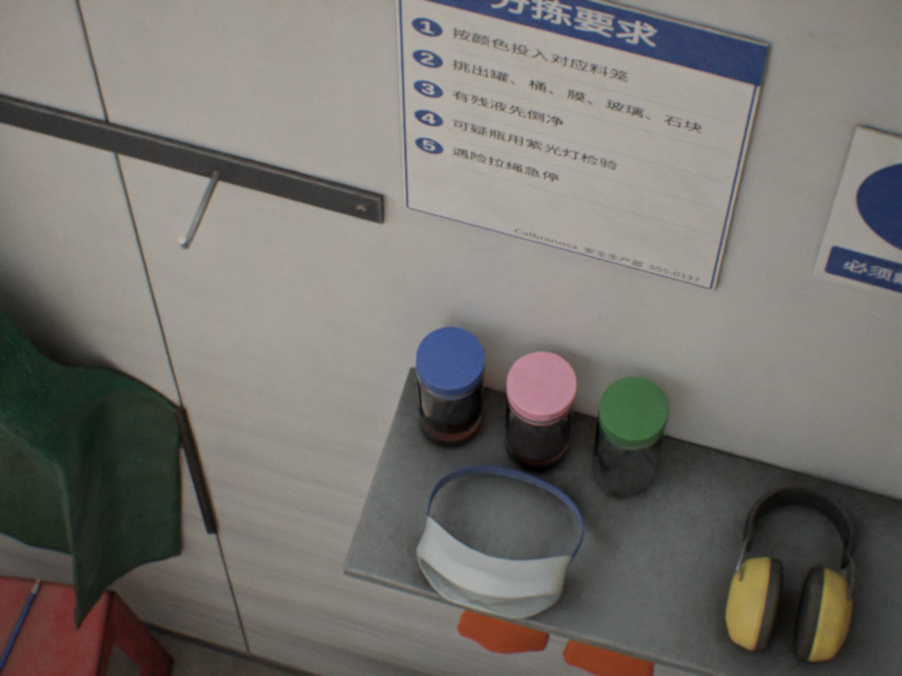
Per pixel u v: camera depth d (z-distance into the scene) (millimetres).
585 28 1781
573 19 1775
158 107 2122
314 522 3025
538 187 2030
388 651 3453
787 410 2293
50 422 2675
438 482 2371
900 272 1968
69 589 3314
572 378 2283
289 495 2961
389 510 2397
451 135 1994
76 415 2720
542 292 2223
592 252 2107
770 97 1798
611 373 2340
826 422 2290
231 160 2156
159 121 2146
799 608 2315
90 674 3259
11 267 2568
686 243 2039
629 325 2230
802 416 2295
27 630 3287
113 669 3726
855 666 2319
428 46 1875
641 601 2352
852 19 1671
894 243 1927
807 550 2375
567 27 1788
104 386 2724
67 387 2668
